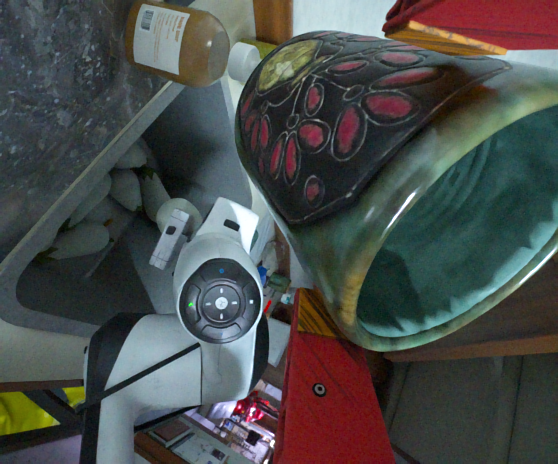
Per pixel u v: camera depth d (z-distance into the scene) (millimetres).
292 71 101
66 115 270
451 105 54
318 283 77
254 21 498
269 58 123
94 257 778
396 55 76
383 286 116
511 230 104
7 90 219
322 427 63
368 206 57
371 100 67
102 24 265
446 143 51
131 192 704
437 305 108
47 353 363
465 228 118
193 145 692
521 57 373
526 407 930
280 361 2327
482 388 1188
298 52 108
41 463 432
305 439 60
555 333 468
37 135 253
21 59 219
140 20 274
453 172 125
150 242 826
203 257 260
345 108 73
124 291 764
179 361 274
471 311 103
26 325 317
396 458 1626
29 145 250
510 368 1024
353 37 103
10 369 320
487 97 51
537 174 93
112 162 343
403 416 1785
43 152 263
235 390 289
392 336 94
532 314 545
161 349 276
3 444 374
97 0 252
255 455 8207
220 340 246
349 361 80
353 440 62
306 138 80
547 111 74
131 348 270
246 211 401
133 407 257
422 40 58
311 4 443
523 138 91
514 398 981
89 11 250
